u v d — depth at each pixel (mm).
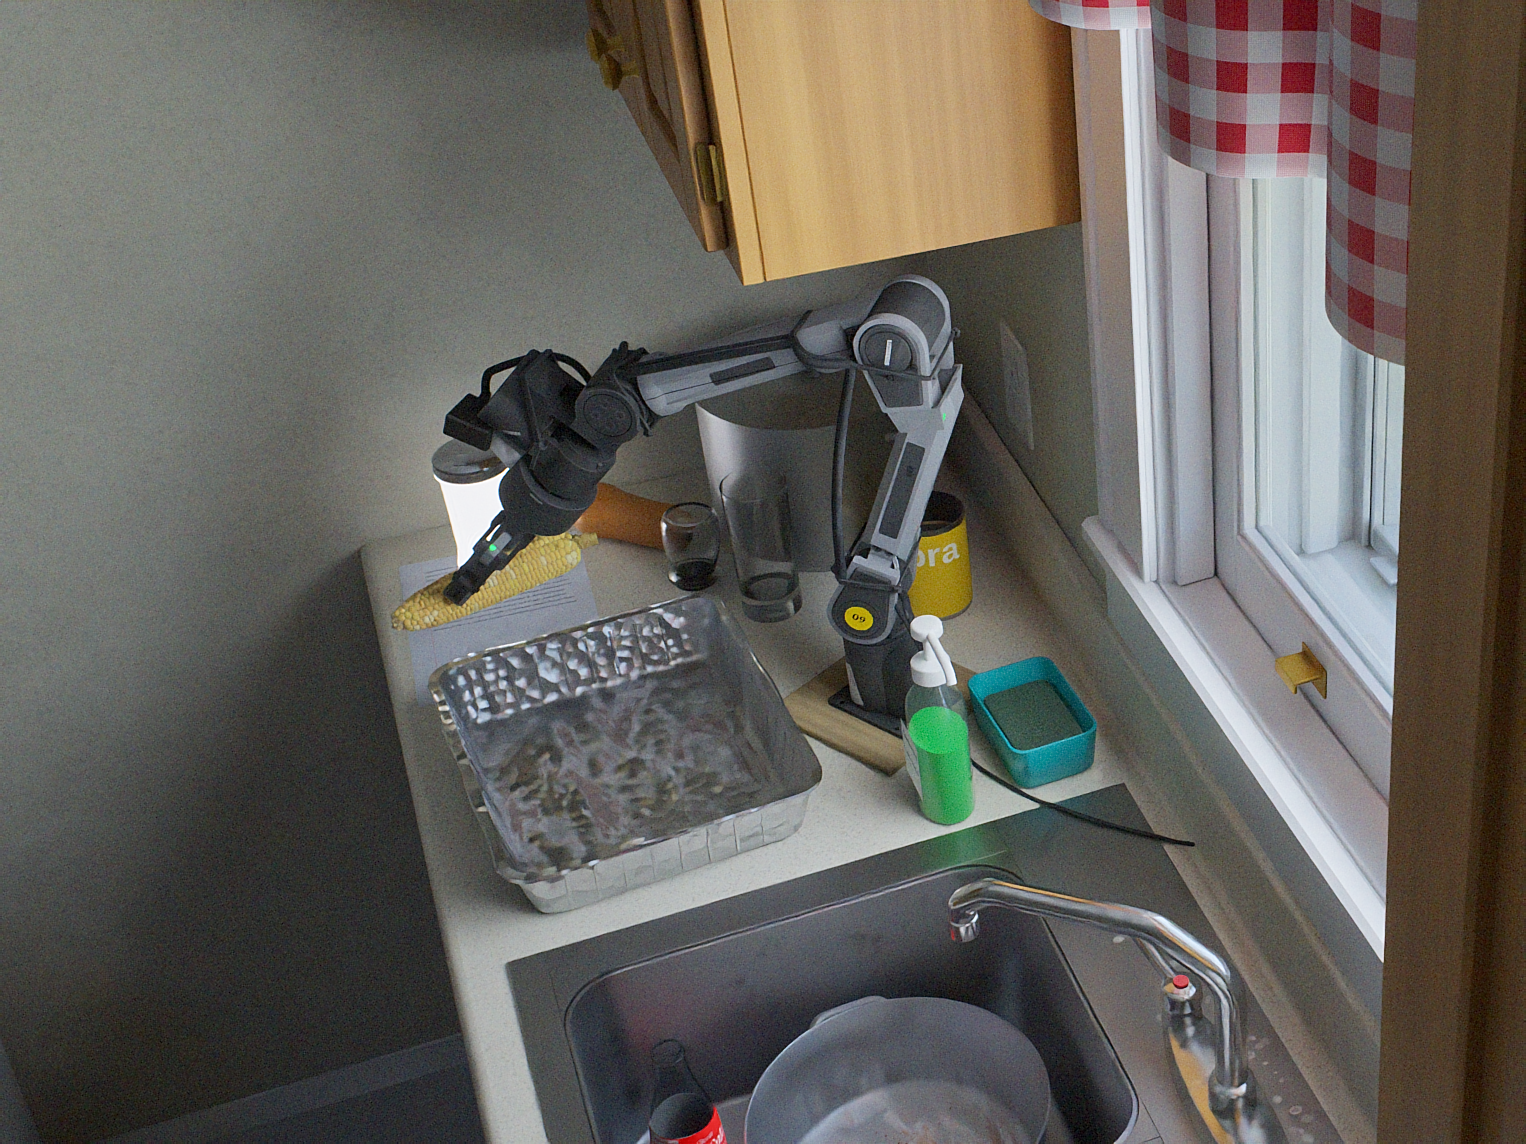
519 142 2182
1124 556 1969
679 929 1865
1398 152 972
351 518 2311
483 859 1936
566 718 2092
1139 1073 1742
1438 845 664
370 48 2075
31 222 2026
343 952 2588
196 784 2393
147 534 2225
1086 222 1828
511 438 1960
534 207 2222
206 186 2075
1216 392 1834
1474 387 567
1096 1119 1833
